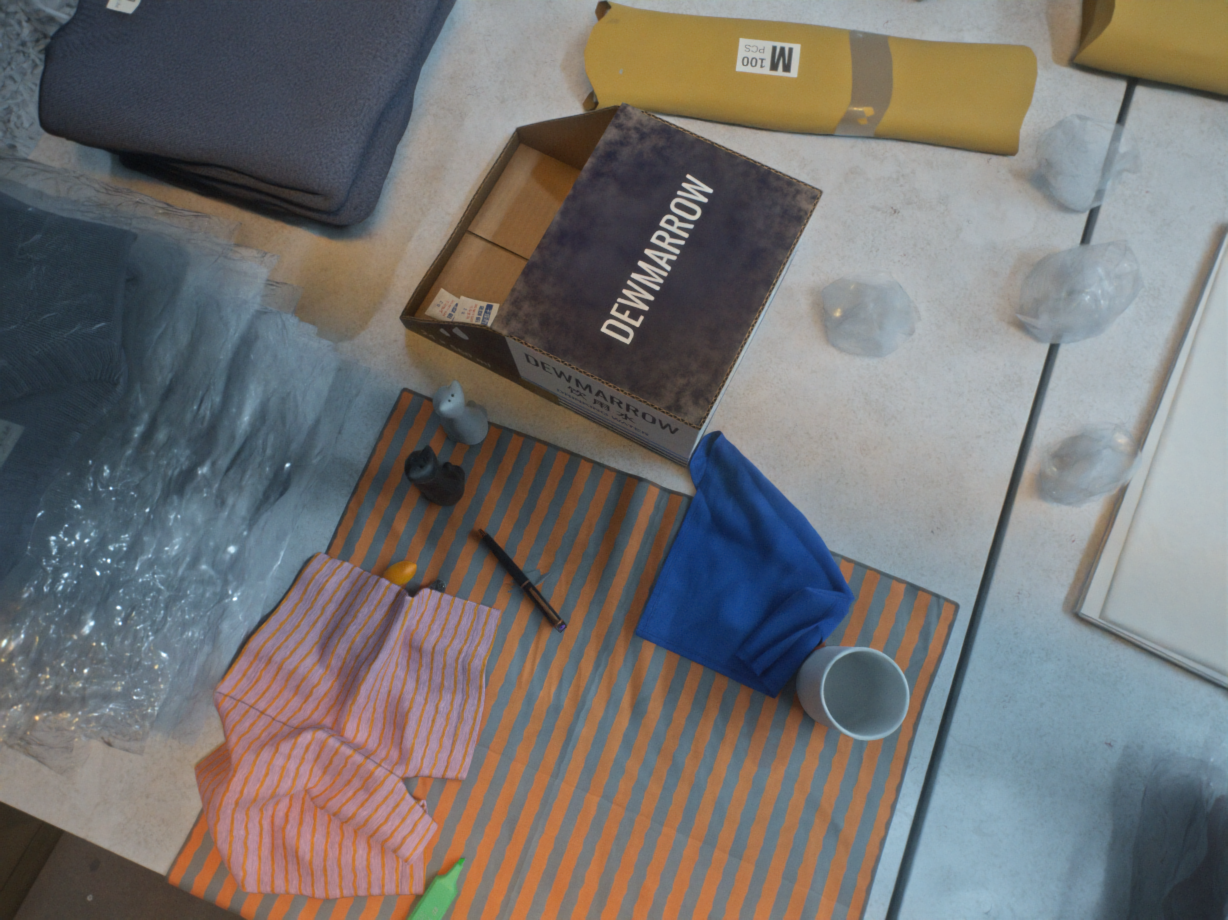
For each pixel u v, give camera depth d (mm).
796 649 790
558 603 819
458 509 843
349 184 824
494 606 819
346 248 916
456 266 899
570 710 794
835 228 913
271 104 820
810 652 791
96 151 950
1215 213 911
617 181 752
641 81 904
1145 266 897
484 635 807
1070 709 789
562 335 717
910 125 900
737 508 826
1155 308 885
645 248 736
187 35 841
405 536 837
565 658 806
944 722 846
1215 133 934
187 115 818
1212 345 860
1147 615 795
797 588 815
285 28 841
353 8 848
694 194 748
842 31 908
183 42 839
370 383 878
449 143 946
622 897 754
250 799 736
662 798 774
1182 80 914
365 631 795
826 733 786
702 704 794
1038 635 806
